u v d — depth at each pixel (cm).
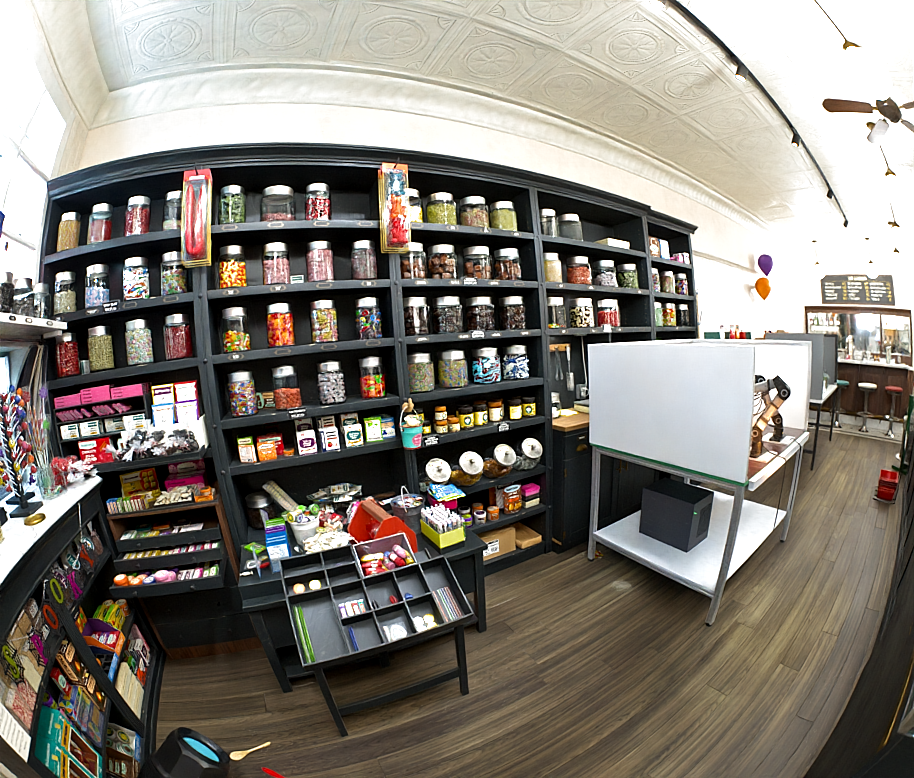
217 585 126.5
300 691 135.3
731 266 400.8
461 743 110.0
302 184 177.4
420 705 130.9
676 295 297.8
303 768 93.0
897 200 107.4
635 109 213.6
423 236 205.5
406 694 123.4
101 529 126.1
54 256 105.1
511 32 144.0
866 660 68.9
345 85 177.5
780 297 505.5
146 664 120.9
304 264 190.8
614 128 246.8
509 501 234.8
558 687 134.3
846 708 50.7
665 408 169.9
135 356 134.4
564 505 235.7
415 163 178.2
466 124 223.0
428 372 202.2
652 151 278.7
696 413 154.2
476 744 109.0
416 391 198.0
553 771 91.7
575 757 96.5
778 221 411.0
